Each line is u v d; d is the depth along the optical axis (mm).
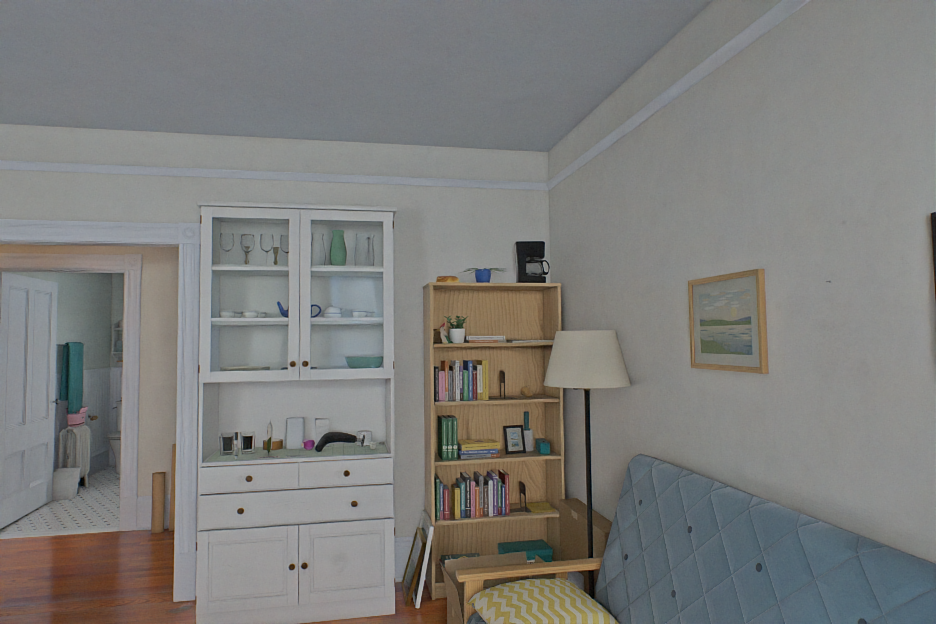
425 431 3765
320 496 3247
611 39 2570
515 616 1995
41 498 5527
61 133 3535
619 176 3056
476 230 3994
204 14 2336
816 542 1493
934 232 1404
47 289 5638
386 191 3891
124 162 3594
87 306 6783
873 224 1592
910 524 1488
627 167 2970
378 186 3883
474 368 3731
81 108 3260
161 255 5002
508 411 3930
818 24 1777
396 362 3842
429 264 3920
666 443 2612
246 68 2804
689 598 1866
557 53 2691
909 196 1491
